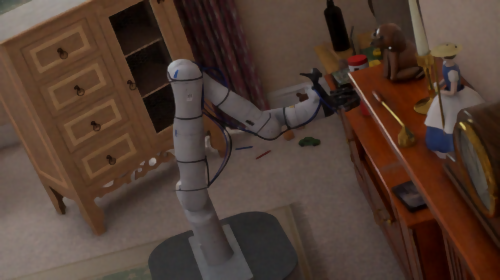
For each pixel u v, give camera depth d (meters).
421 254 2.176
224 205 3.461
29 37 3.075
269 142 3.865
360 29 3.930
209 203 2.519
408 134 1.367
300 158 3.651
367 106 1.573
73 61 3.223
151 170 3.927
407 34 2.420
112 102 3.381
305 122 2.412
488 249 1.078
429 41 1.745
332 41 3.586
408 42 1.588
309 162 3.598
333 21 3.512
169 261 2.673
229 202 3.473
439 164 1.301
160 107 3.959
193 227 2.504
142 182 3.841
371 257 2.877
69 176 3.340
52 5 3.281
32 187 4.105
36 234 3.658
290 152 3.724
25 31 3.052
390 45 1.572
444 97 1.284
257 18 3.842
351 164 3.487
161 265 2.664
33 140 3.420
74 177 3.356
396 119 1.473
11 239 3.676
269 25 3.867
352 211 3.168
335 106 2.411
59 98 3.224
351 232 3.046
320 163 3.565
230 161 3.798
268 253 2.570
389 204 2.636
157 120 3.575
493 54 1.315
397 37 1.549
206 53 3.791
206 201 2.440
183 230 3.368
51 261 3.416
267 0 3.802
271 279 2.445
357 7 3.870
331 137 3.749
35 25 3.076
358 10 3.878
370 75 1.670
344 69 3.018
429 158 1.325
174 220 3.458
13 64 3.060
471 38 1.412
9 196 4.082
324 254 2.968
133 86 3.434
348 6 3.862
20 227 3.757
